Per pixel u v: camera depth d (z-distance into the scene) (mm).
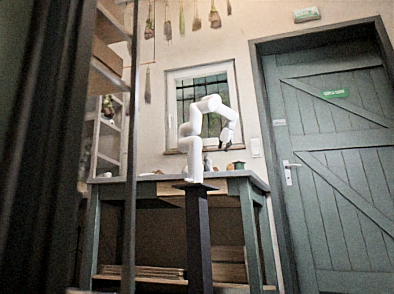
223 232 3039
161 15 4456
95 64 1392
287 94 3614
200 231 2273
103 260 3356
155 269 2636
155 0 4298
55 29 948
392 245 2749
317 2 3652
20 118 870
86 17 1028
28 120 837
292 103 3552
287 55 3804
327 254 2889
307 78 3621
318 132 3332
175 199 2843
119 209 3521
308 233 3006
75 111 887
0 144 789
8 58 866
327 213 3015
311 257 2908
